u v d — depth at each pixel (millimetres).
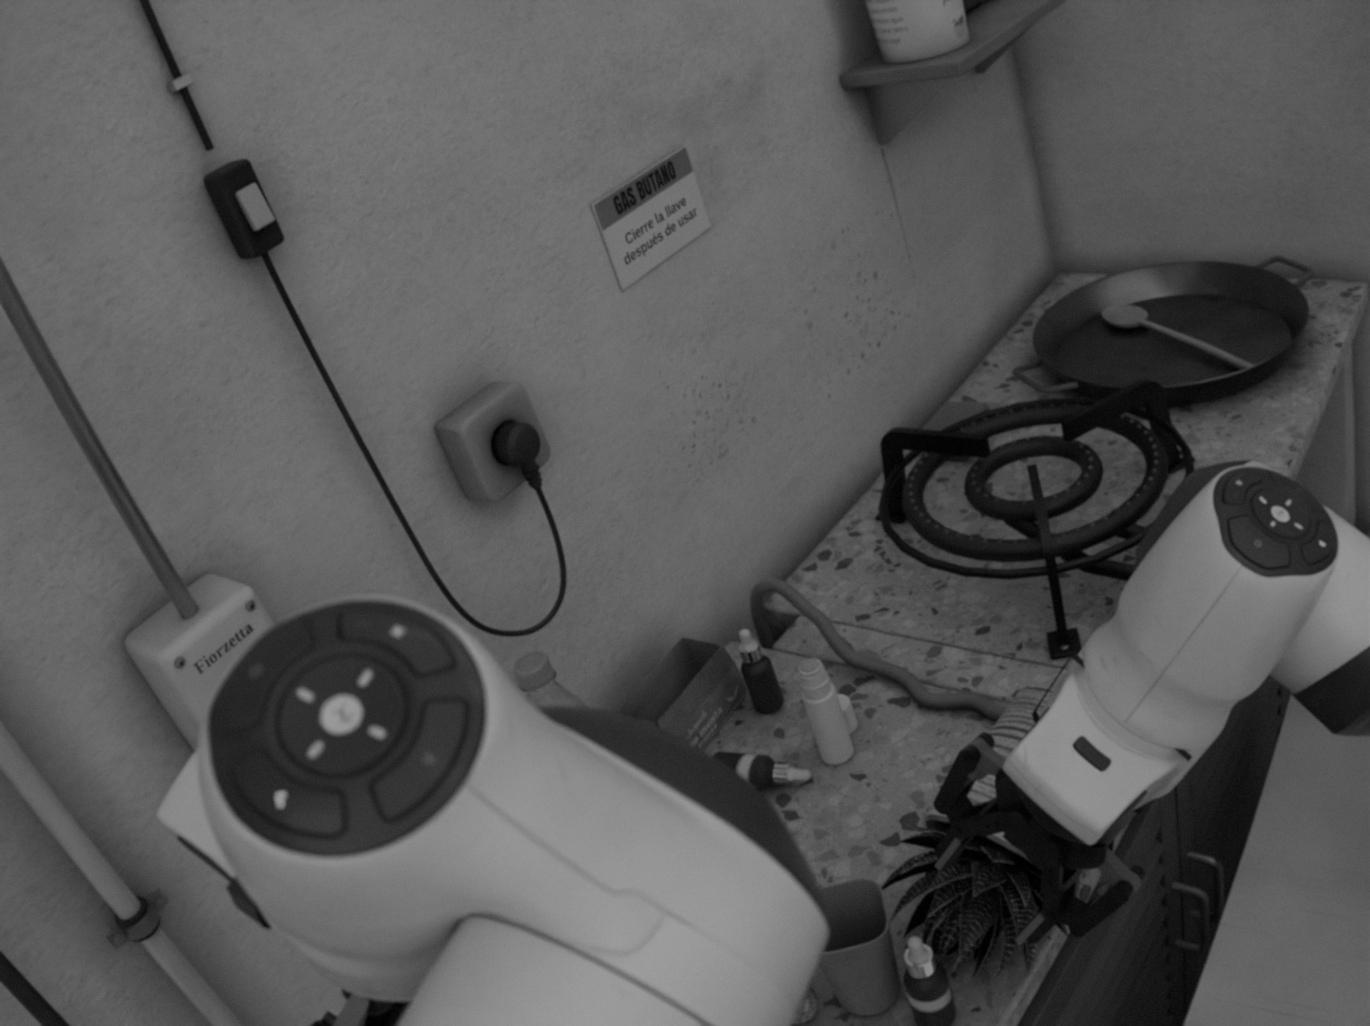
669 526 1283
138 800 867
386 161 964
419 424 1026
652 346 1229
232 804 272
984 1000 873
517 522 1123
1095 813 585
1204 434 1395
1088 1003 1030
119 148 794
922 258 1602
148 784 872
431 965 367
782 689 1260
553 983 286
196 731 842
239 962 947
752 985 299
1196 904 1264
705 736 1217
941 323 1659
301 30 887
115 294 809
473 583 1092
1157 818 1086
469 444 1017
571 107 1106
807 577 1414
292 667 288
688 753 338
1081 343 1669
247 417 902
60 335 783
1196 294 1685
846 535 1462
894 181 1530
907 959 834
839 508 1521
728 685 1241
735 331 1325
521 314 1095
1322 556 533
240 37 849
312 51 897
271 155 885
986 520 1395
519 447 1026
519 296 1090
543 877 284
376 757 274
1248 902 1028
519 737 290
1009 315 1813
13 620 781
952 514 1427
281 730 278
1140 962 1124
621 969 288
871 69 1388
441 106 997
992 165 1724
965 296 1702
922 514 1282
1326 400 1402
